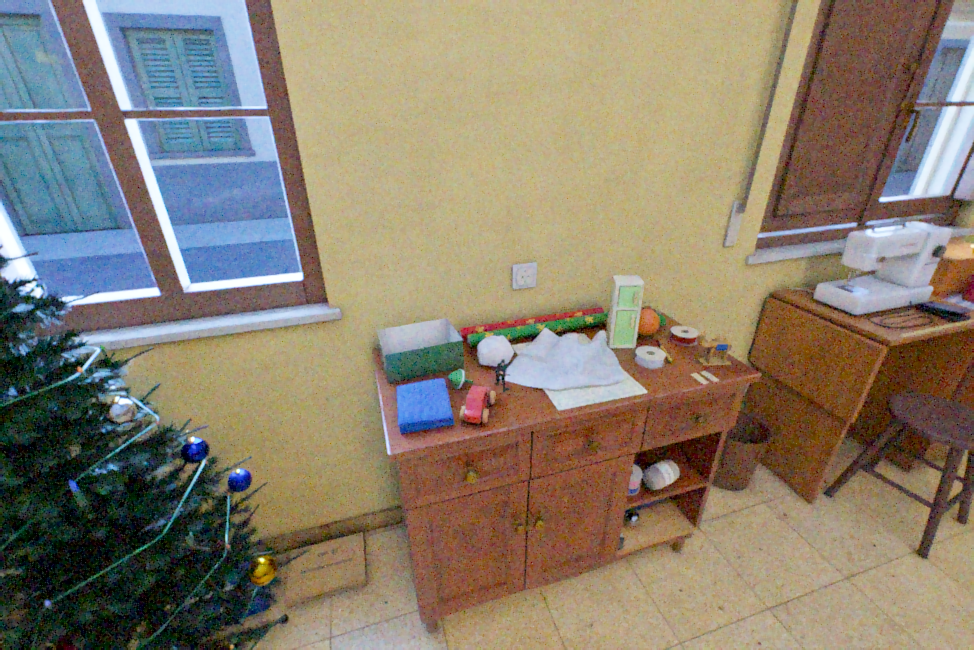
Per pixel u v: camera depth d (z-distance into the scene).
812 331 1.599
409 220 1.226
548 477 1.133
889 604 1.396
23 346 0.642
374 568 1.530
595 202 1.372
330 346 1.315
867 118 1.592
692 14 1.216
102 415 0.807
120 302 1.145
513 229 1.330
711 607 1.395
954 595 1.419
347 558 1.528
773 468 1.892
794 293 1.732
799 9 1.302
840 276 1.859
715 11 1.231
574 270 1.456
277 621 1.344
